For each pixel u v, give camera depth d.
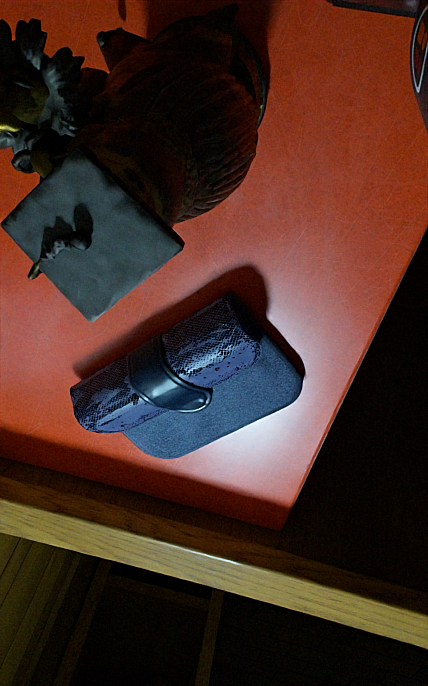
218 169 0.319
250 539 0.693
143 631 2.324
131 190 0.234
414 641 0.690
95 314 0.265
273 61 0.415
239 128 0.331
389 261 0.489
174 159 0.282
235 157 0.331
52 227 0.243
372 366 1.010
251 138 0.346
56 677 1.925
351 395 0.937
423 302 1.222
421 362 1.056
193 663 2.413
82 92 0.305
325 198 0.465
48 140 0.257
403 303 1.199
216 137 0.309
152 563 0.672
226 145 0.316
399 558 0.726
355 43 0.402
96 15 0.413
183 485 0.682
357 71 0.412
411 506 0.794
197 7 0.402
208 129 0.307
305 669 2.642
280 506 0.681
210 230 0.493
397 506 0.788
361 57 0.407
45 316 0.567
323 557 0.700
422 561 0.732
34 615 1.281
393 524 0.763
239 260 0.506
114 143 0.252
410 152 0.438
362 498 0.782
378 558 0.719
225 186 0.335
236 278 0.516
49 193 0.234
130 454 0.663
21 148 0.297
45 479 0.687
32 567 1.110
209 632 2.143
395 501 0.793
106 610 2.271
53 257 0.246
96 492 0.690
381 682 2.616
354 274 0.499
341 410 0.904
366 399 0.939
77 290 0.259
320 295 0.515
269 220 0.481
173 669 2.460
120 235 0.240
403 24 0.393
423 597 0.676
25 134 0.294
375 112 0.425
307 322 0.533
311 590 0.662
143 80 0.302
